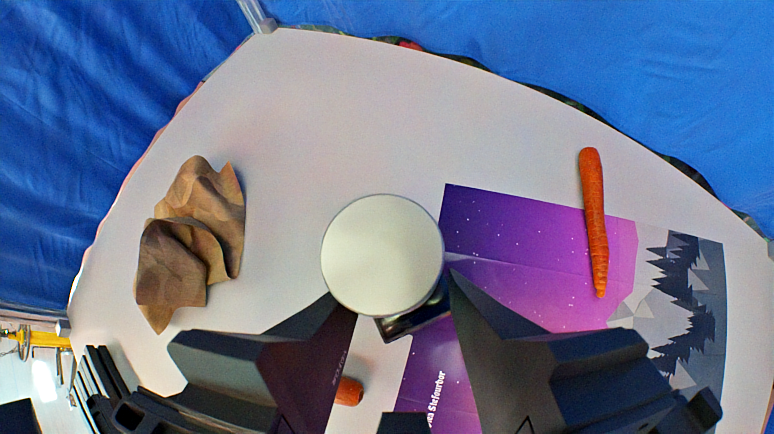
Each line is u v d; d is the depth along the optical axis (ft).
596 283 0.670
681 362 0.509
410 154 0.982
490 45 0.981
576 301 0.694
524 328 0.220
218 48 1.436
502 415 0.193
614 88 0.769
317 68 1.274
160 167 1.245
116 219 1.186
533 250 0.780
